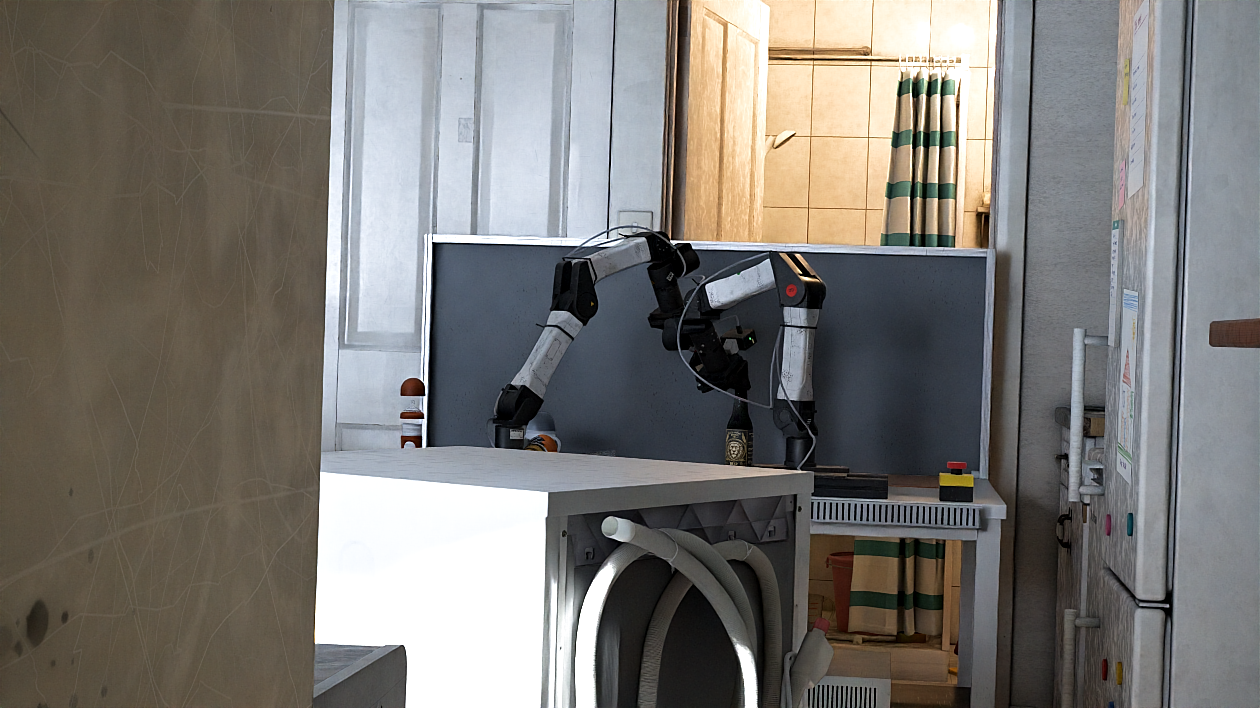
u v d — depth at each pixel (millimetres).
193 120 334
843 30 7081
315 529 412
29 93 272
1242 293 2969
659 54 5039
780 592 2719
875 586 6260
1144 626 2990
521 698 2300
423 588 2386
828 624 2732
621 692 2419
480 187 5130
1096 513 4031
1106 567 3523
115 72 301
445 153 5132
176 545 333
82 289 292
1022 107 4920
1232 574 2973
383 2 5152
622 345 4976
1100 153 4912
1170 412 2986
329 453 2857
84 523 295
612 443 4980
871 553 6282
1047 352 4931
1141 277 3048
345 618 2461
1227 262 2971
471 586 2344
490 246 5020
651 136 5042
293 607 399
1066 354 4925
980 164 7020
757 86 5818
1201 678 2979
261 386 374
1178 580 2983
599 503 2364
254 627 375
